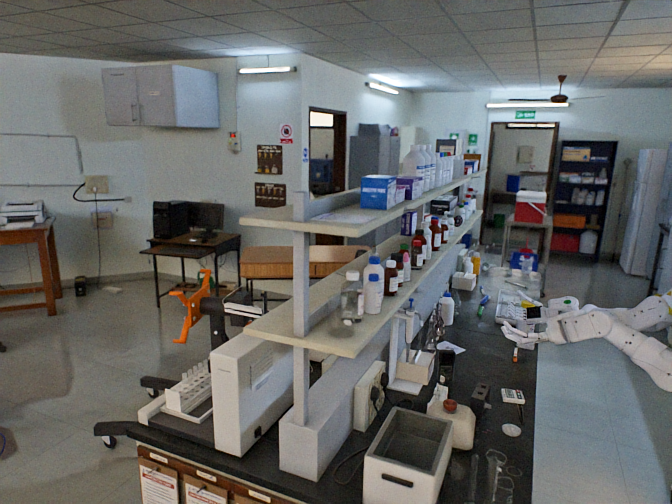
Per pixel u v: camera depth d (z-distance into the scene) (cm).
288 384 156.3
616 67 488.1
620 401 326.3
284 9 289.1
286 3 275.9
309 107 462.4
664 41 359.3
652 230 609.2
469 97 759.0
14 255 514.9
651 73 525.4
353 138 562.4
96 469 250.8
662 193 581.4
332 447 133.8
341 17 305.7
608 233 720.9
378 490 115.0
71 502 228.1
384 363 159.9
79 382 337.7
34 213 452.1
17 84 479.7
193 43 402.6
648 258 608.6
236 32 356.4
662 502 235.3
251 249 425.6
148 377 317.3
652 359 130.0
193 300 257.7
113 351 386.6
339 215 118.8
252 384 134.0
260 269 385.4
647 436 288.0
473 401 155.3
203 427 144.1
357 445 141.7
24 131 491.7
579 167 715.5
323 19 311.8
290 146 463.1
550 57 437.2
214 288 505.8
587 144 704.2
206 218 473.6
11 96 480.0
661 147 668.7
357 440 144.0
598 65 477.5
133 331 426.4
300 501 124.7
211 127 488.7
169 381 312.7
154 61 505.5
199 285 514.9
